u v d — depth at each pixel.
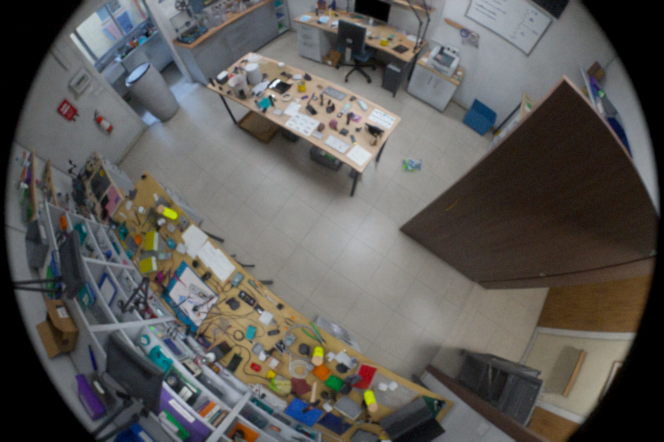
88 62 1.275
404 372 1.899
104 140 2.155
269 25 2.984
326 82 2.004
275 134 2.681
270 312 1.403
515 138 0.696
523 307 2.051
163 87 2.371
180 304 1.369
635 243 0.403
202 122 2.778
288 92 1.961
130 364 0.469
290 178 2.510
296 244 2.294
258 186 2.480
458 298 2.123
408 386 1.243
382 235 2.328
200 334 1.210
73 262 0.559
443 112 2.859
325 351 1.330
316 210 2.402
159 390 0.468
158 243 1.520
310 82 2.003
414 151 2.638
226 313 1.389
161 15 1.744
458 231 1.585
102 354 0.556
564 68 1.318
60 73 0.983
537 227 0.943
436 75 2.358
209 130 2.730
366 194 2.461
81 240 1.120
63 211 0.962
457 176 2.549
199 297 1.406
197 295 1.401
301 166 2.555
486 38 1.793
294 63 3.127
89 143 1.927
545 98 0.482
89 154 2.004
